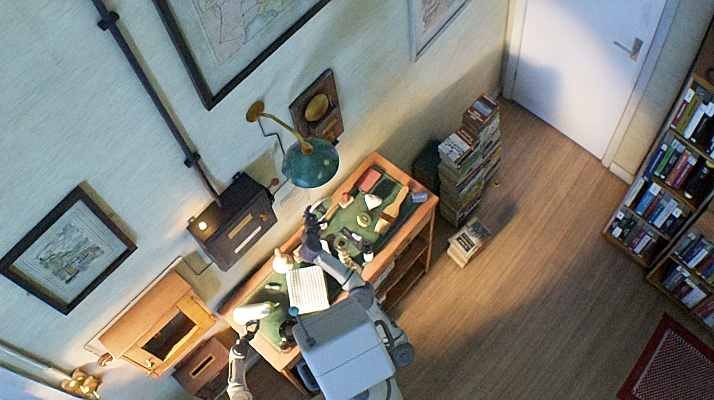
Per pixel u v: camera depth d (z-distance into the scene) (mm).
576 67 2860
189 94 1657
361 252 2435
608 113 2868
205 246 1974
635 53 2409
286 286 2454
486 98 2953
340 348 1364
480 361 2880
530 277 3010
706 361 2380
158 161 1729
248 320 2367
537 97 3329
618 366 2594
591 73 2788
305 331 1380
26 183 1437
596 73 2754
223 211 2006
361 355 1369
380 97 2459
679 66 2200
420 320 3093
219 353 2616
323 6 1802
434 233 3310
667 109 2439
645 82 2454
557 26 2777
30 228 1530
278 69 1867
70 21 1265
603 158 3148
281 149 2147
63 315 1835
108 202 1682
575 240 3019
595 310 2791
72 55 1320
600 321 2752
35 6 1184
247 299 2472
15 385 1844
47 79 1310
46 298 1696
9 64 1220
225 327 2712
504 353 2858
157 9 1400
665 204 2319
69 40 1291
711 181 2106
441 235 3291
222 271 2371
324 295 2320
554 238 3068
